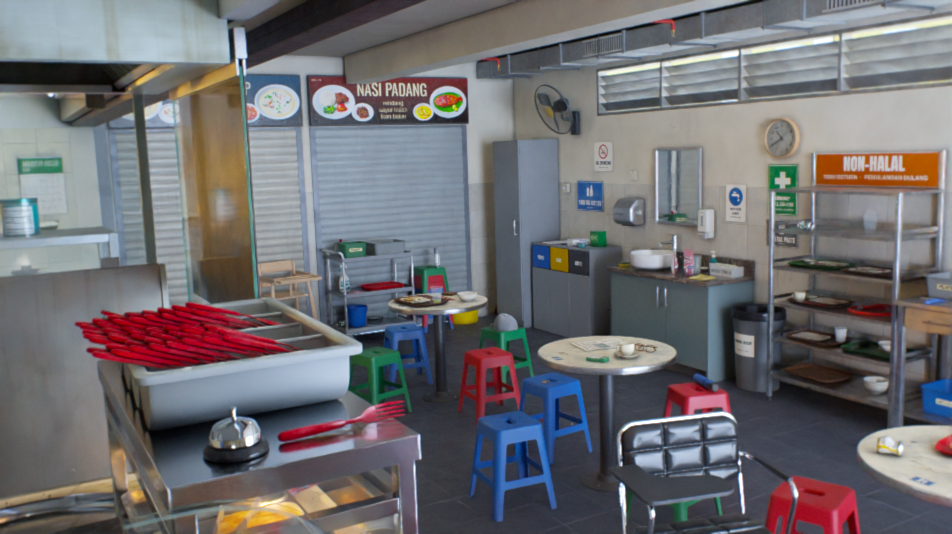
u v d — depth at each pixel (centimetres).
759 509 426.1
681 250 733.5
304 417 124.4
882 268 555.5
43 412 241.8
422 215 900.0
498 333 653.0
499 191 891.2
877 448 294.3
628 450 309.7
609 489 455.1
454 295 652.8
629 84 777.5
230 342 122.1
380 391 629.2
